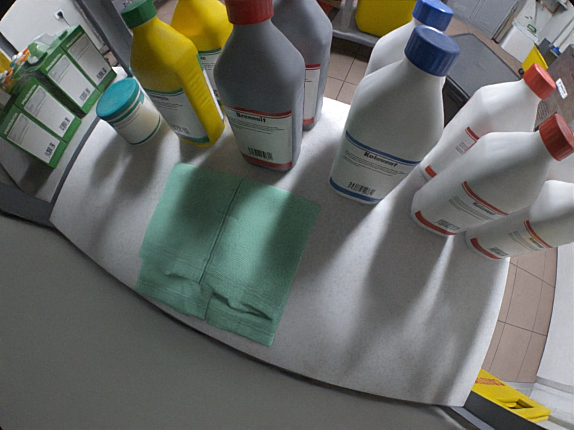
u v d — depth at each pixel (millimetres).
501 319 774
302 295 308
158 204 320
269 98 193
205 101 280
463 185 201
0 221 185
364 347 289
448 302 299
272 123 230
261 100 197
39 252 223
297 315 302
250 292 301
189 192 333
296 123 249
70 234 331
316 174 348
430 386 268
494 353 736
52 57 227
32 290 143
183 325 325
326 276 314
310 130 366
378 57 190
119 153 367
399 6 716
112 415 90
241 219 319
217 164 354
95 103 410
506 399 254
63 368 96
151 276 308
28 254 192
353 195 316
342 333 295
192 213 327
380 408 256
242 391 211
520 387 662
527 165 131
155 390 145
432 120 152
